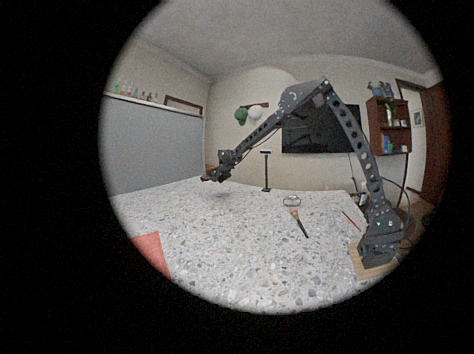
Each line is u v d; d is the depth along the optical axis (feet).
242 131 4.650
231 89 4.993
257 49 3.564
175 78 3.175
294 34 2.723
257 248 0.722
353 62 3.372
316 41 2.923
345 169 3.438
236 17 1.854
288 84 4.195
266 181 2.353
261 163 4.343
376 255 0.248
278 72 4.343
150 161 1.336
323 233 0.887
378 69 2.986
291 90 0.846
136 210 0.495
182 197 1.396
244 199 1.861
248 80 4.740
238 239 0.822
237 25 2.189
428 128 2.052
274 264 0.522
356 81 3.383
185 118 2.422
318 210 1.427
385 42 1.690
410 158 3.587
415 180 2.797
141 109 1.102
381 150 2.573
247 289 0.249
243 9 1.601
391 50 1.856
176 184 1.830
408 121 2.109
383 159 2.936
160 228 0.517
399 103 2.258
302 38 2.882
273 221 1.236
